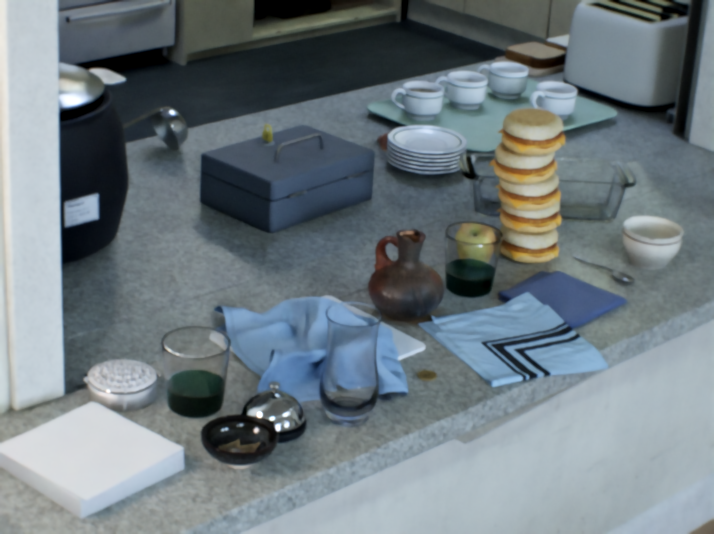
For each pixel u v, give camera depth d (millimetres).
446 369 2137
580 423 2940
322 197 2598
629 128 3153
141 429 1884
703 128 3054
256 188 2526
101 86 2351
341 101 3195
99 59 6217
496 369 2137
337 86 6246
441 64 6623
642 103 3246
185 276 2365
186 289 2323
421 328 2250
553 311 2289
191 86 6138
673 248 2472
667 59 3220
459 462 2704
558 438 2904
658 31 3193
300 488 1852
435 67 6576
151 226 2535
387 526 2623
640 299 2387
